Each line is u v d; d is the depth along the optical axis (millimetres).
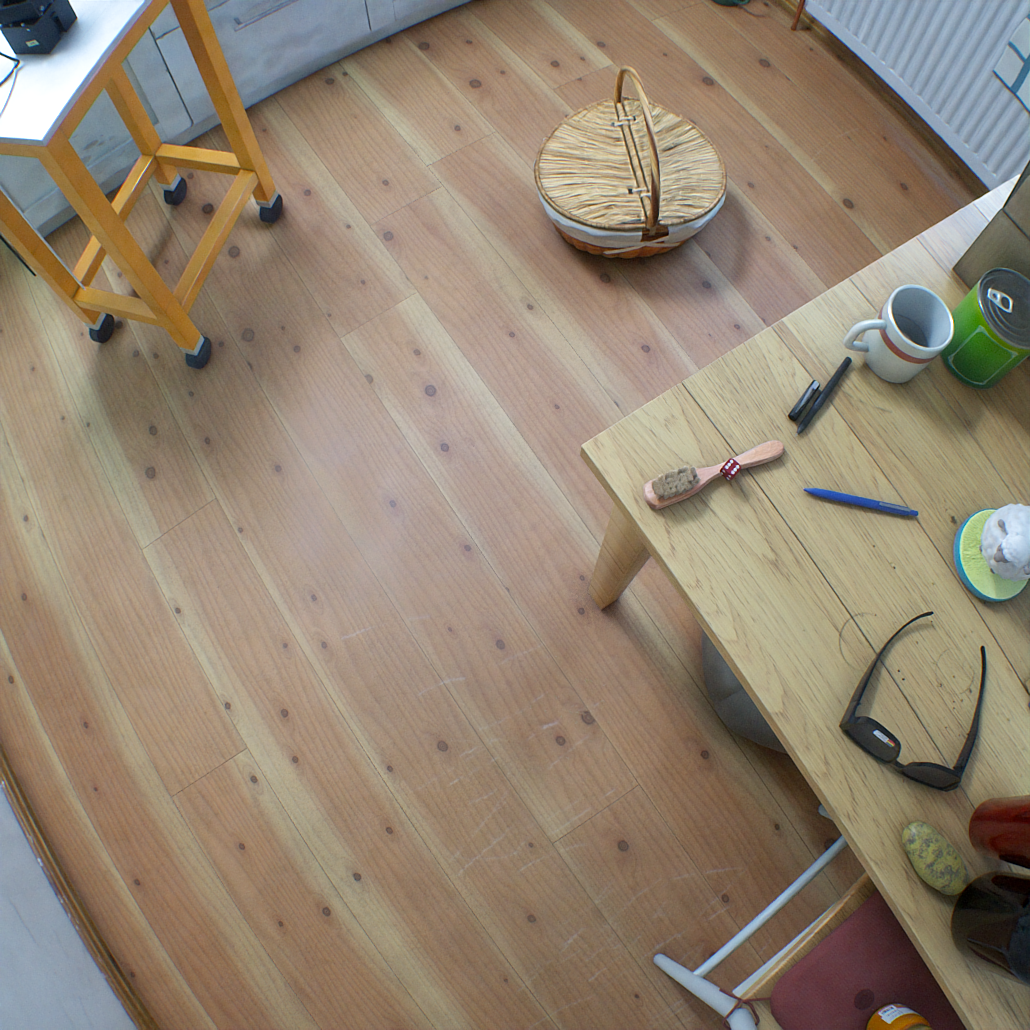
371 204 1807
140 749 1516
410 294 1749
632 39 1949
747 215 1810
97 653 1560
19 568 1600
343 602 1591
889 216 1822
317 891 1459
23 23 922
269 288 1754
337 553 1614
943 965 751
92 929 1407
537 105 1883
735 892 1464
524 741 1533
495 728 1538
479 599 1595
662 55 1935
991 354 831
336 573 1605
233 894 1453
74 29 998
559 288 1754
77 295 1526
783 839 1488
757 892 1463
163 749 1517
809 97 1912
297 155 1846
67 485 1645
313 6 1657
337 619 1583
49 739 1515
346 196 1814
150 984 1400
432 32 1951
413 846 1484
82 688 1542
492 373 1705
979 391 908
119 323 1738
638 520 866
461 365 1709
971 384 901
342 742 1528
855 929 1000
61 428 1676
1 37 1005
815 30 1964
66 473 1651
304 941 1434
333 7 1695
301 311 1740
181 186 1783
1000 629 840
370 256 1773
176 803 1493
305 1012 1399
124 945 1418
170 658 1561
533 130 1862
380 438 1670
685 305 1748
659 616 1589
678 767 1522
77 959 1305
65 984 1213
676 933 1445
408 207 1805
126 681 1548
